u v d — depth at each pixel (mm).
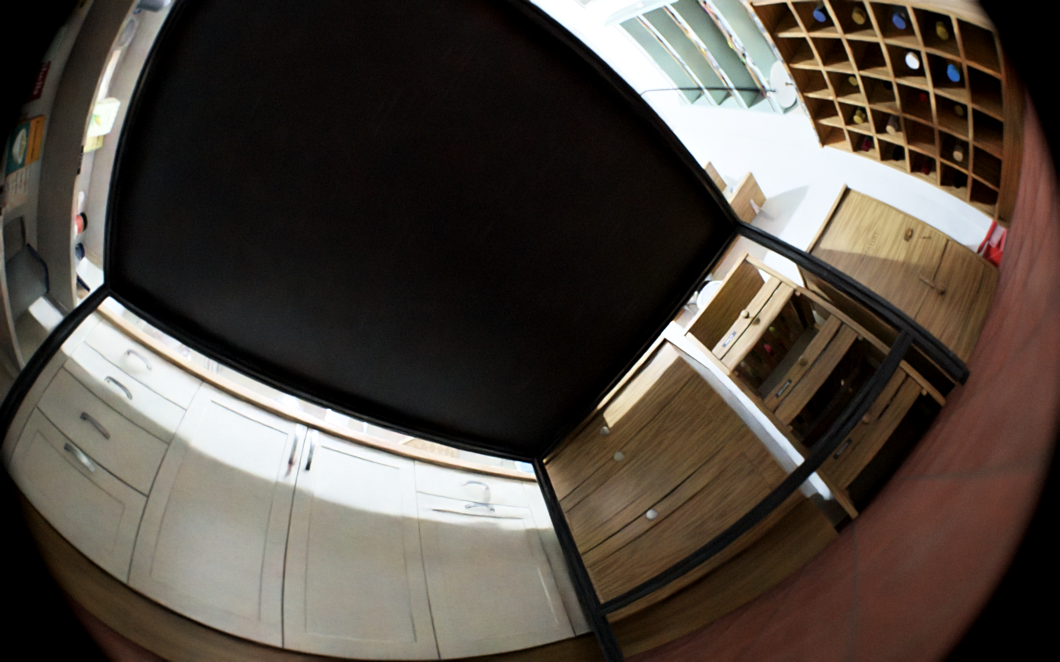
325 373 842
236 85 421
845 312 755
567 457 1267
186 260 557
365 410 928
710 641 346
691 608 638
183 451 517
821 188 1123
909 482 247
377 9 448
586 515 1066
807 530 524
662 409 1038
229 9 305
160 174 427
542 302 919
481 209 745
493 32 541
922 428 468
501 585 847
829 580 218
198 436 590
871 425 559
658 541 813
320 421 947
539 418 1167
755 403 853
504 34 549
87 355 360
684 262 986
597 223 840
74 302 315
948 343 361
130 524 247
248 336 715
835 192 1053
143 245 477
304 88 490
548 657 685
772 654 132
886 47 260
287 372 804
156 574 224
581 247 864
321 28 431
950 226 517
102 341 436
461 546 910
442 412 1030
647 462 988
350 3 420
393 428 969
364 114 564
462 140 653
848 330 673
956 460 114
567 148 720
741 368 976
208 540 410
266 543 524
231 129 468
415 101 582
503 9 516
